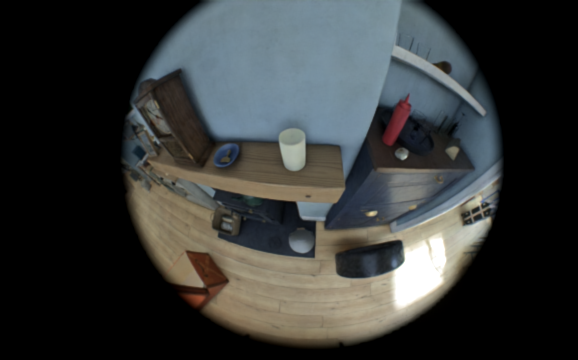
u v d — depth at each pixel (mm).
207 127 407
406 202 679
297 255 1113
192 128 307
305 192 373
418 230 1200
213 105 332
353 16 146
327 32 187
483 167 278
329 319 558
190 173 363
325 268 1021
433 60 316
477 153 330
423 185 486
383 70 243
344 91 310
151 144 324
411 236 1164
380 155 374
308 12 148
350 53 224
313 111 368
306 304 704
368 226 1311
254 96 325
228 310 472
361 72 260
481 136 290
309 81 294
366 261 628
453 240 902
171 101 188
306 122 400
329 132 428
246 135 448
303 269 1008
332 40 203
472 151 374
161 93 143
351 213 778
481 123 278
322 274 971
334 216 887
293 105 353
